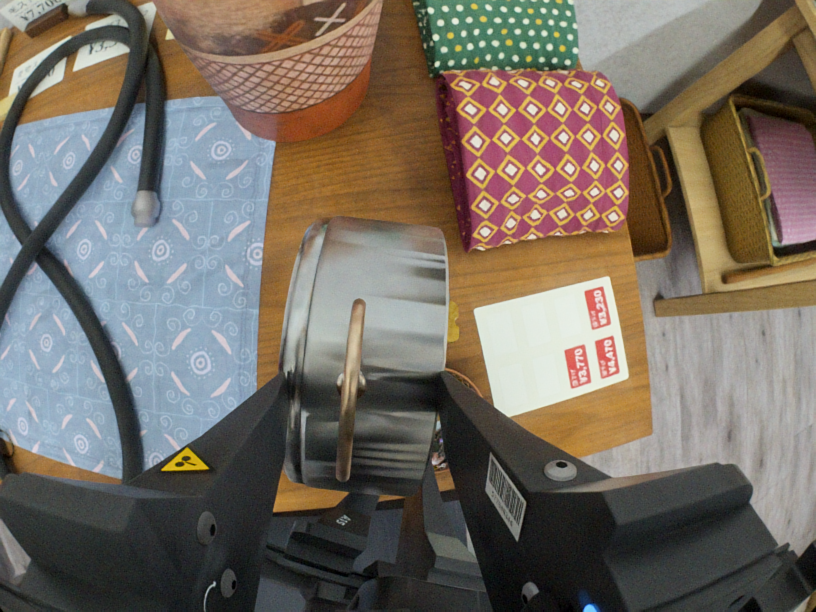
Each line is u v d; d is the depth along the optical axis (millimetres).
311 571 161
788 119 833
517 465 79
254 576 84
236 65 200
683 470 54
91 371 299
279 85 228
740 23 567
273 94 238
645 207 943
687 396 1112
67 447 292
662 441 1098
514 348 324
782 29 453
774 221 762
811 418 1152
